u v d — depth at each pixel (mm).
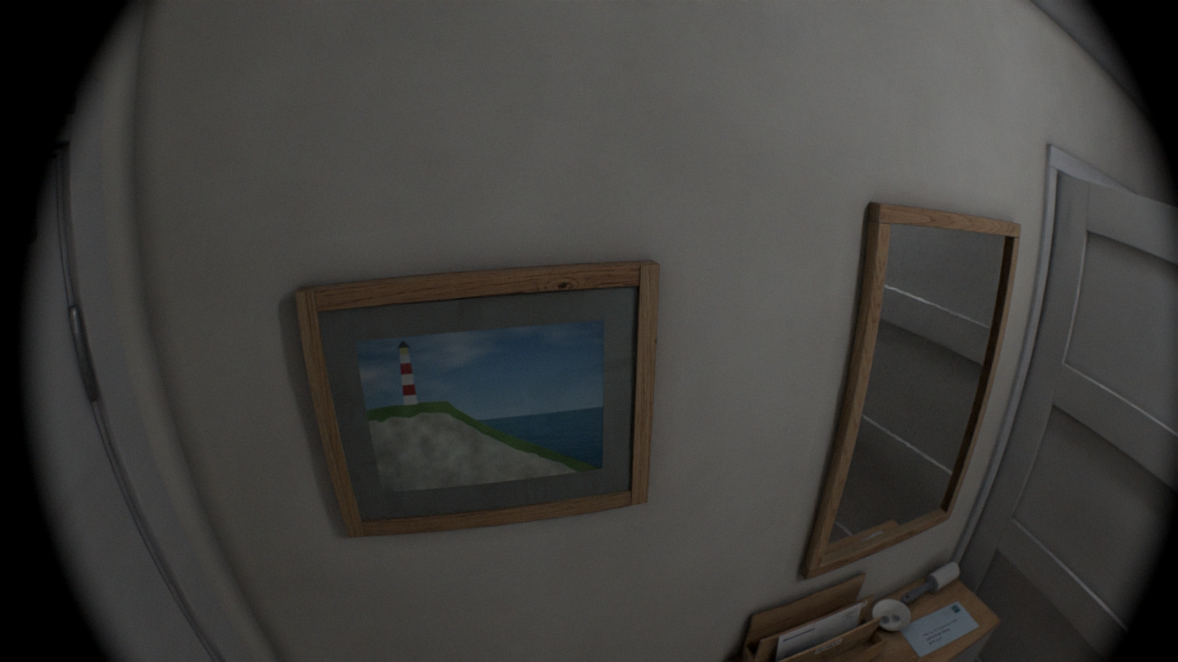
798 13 595
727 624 960
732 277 699
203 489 577
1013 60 724
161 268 475
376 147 522
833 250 732
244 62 433
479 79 530
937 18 650
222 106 442
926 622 1019
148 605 368
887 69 658
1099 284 784
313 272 546
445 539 711
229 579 611
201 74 417
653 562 834
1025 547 983
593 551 790
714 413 764
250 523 615
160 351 504
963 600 1059
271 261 525
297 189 509
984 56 701
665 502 795
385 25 475
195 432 551
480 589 758
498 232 596
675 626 914
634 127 597
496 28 513
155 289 479
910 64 666
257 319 540
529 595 788
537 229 607
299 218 520
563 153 586
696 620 925
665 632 913
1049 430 955
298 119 482
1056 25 733
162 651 361
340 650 731
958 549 1182
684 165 630
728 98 614
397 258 571
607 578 819
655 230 648
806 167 676
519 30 521
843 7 606
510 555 750
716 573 890
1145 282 643
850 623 987
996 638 1029
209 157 457
